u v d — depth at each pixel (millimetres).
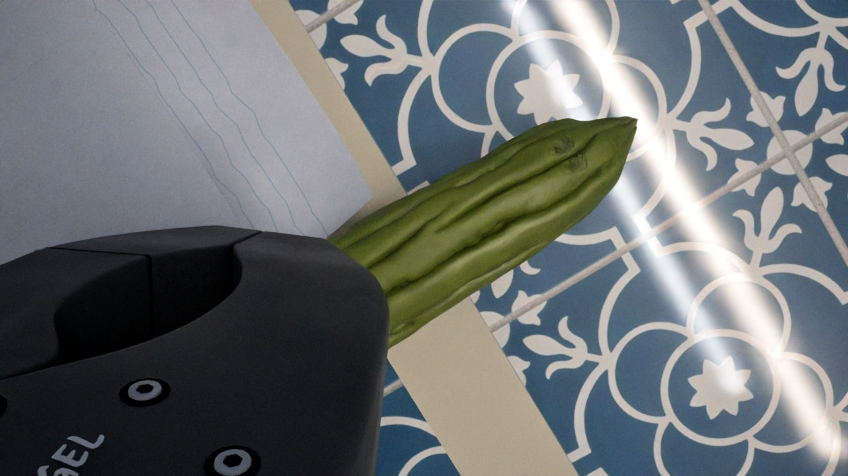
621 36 202
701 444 212
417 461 215
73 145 173
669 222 206
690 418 212
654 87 203
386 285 173
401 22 203
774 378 210
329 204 199
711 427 212
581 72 203
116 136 173
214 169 207
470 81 204
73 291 92
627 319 209
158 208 174
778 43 201
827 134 203
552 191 173
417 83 205
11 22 169
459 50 203
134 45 205
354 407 73
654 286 208
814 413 210
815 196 204
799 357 209
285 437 67
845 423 210
